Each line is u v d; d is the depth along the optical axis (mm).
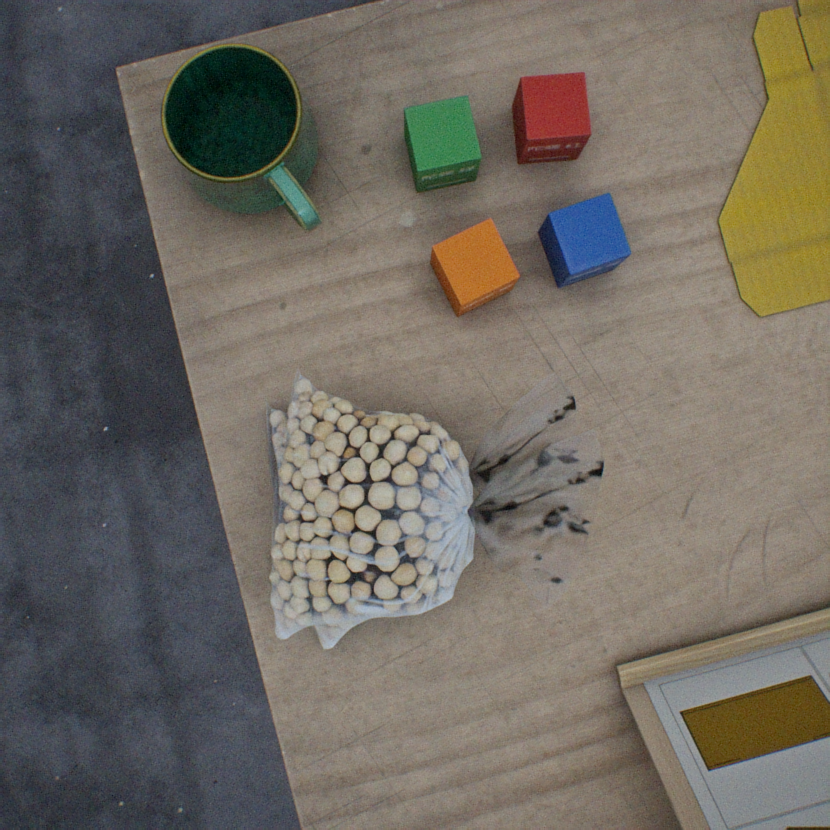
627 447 765
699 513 764
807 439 766
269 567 761
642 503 764
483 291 706
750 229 769
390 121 772
